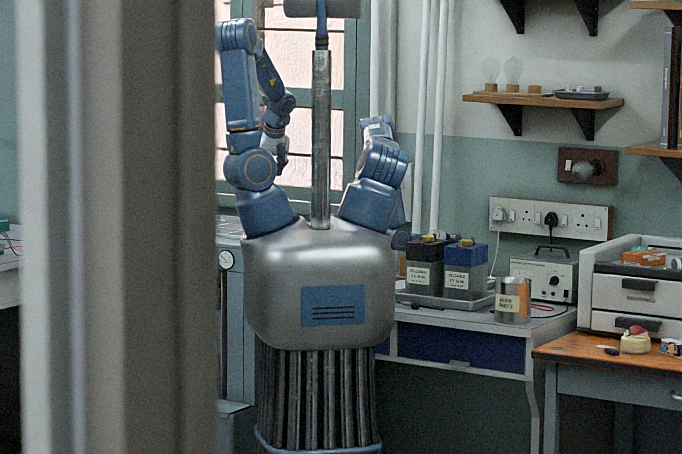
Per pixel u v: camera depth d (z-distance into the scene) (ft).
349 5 14.135
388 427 17.900
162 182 5.461
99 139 5.303
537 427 14.997
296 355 14.247
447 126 17.104
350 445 14.402
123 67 5.242
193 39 5.470
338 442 14.449
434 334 15.237
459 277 15.440
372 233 14.419
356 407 14.429
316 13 14.235
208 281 5.724
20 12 5.268
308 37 18.115
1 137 5.415
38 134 5.291
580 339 14.877
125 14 5.229
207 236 5.697
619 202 16.253
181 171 5.515
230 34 14.270
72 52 5.333
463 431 17.440
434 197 16.898
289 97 15.160
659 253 15.065
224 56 14.322
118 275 5.331
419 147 16.951
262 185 14.320
